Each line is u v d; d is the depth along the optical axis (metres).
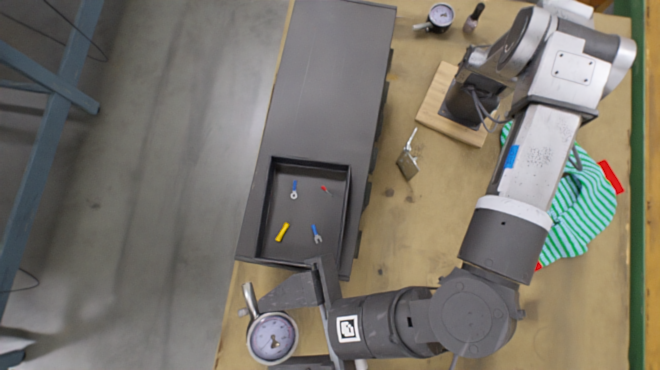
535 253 0.262
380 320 0.294
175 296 1.500
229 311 0.649
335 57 0.515
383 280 0.660
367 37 0.521
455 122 0.703
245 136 1.632
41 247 1.537
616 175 0.698
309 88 0.506
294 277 0.357
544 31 0.293
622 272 0.663
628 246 0.672
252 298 0.375
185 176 1.596
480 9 0.680
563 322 0.647
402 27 0.756
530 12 0.306
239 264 0.663
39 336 1.470
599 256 0.669
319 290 0.344
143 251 1.535
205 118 1.648
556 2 0.344
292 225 0.467
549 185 0.275
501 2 0.768
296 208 0.471
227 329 0.643
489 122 0.703
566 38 0.285
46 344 1.464
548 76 0.281
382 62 0.514
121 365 1.450
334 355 0.332
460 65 0.596
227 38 1.724
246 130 1.637
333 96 0.504
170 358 1.455
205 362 1.453
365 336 0.298
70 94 1.471
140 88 1.674
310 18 0.527
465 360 0.634
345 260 0.462
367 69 0.512
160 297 1.500
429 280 0.660
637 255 0.682
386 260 0.666
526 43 0.297
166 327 1.477
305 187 0.477
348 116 0.499
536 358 0.635
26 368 1.447
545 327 0.645
